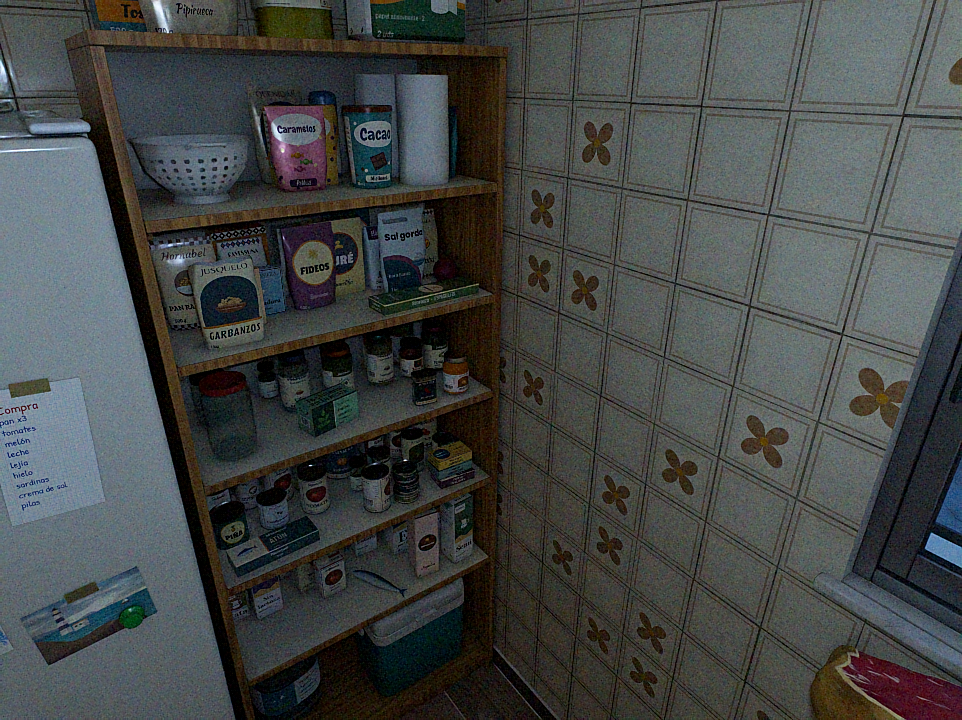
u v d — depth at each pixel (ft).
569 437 4.872
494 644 6.878
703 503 3.920
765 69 2.949
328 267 4.613
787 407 3.285
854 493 3.102
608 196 3.939
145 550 2.994
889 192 2.652
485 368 5.386
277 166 4.088
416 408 5.064
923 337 2.682
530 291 4.822
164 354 3.627
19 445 2.509
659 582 4.434
